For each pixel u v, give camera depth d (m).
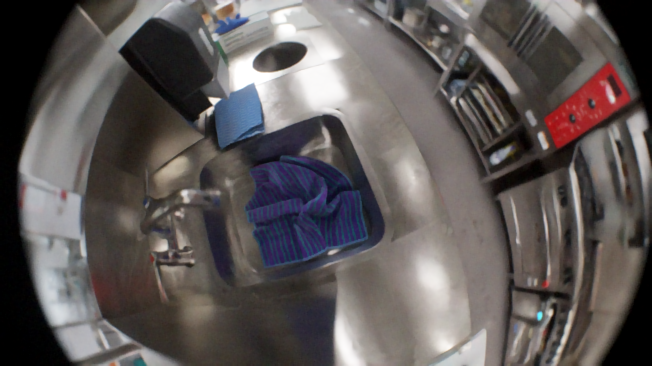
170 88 0.193
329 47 0.402
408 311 0.255
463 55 1.174
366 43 1.648
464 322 0.237
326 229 0.418
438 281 0.267
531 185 0.691
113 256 0.133
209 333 0.121
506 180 1.250
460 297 0.255
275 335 0.120
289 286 0.270
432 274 0.271
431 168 1.278
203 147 0.334
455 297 0.256
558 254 0.402
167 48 0.119
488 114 0.980
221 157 0.337
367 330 0.249
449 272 0.269
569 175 0.320
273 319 0.162
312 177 0.439
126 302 0.113
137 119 0.168
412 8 1.299
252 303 0.246
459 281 0.263
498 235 1.132
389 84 1.474
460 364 0.192
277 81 0.371
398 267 0.276
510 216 0.946
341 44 0.406
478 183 1.246
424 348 0.229
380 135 0.332
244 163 0.403
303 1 0.525
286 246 0.408
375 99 0.353
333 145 0.470
